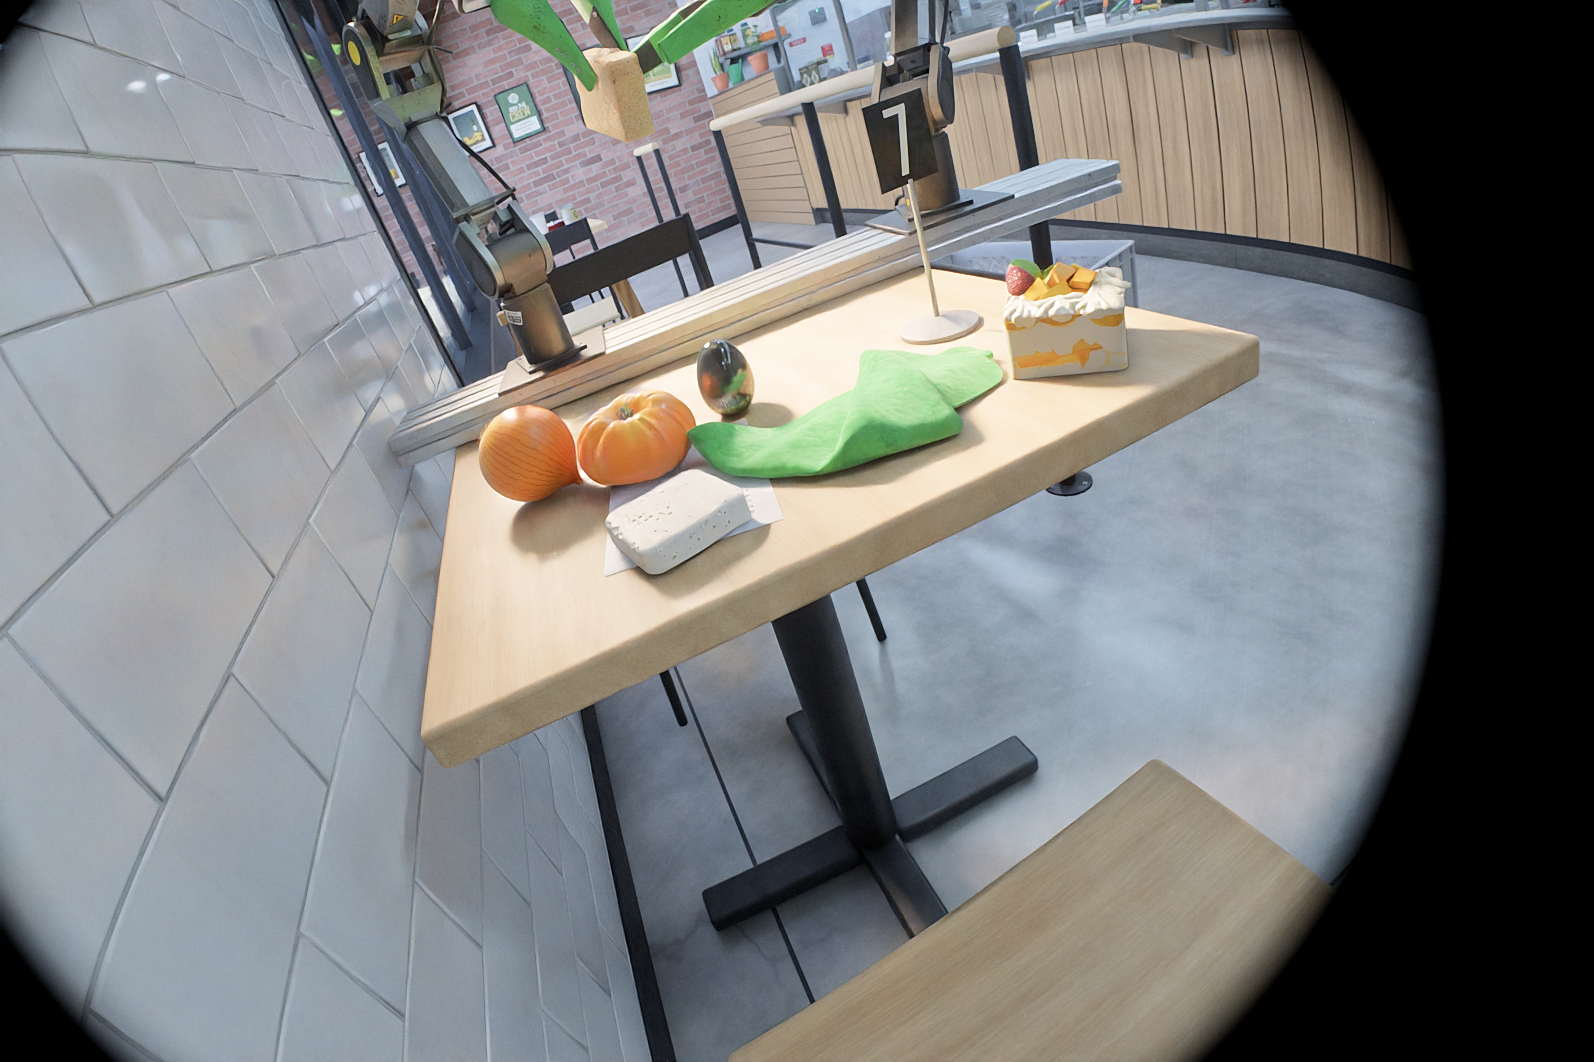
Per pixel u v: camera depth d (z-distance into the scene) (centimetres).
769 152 531.7
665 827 114.7
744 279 87.1
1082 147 248.2
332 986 32.2
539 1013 53.6
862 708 84.1
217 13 83.4
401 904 42.4
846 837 97.4
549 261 80.6
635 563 45.5
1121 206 243.3
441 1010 40.5
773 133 509.2
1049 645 117.4
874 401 46.6
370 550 65.1
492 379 90.6
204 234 56.1
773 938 92.1
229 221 62.9
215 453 44.7
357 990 33.9
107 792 24.8
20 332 30.1
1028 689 111.6
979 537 148.9
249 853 31.4
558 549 51.3
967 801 95.8
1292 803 77.7
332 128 136.9
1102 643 113.2
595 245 247.6
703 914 98.9
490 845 61.4
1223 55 175.1
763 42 566.9
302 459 58.6
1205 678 99.3
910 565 149.5
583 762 115.3
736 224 649.0
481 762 69.2
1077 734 101.0
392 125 77.8
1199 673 100.5
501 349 341.8
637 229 631.1
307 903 33.8
